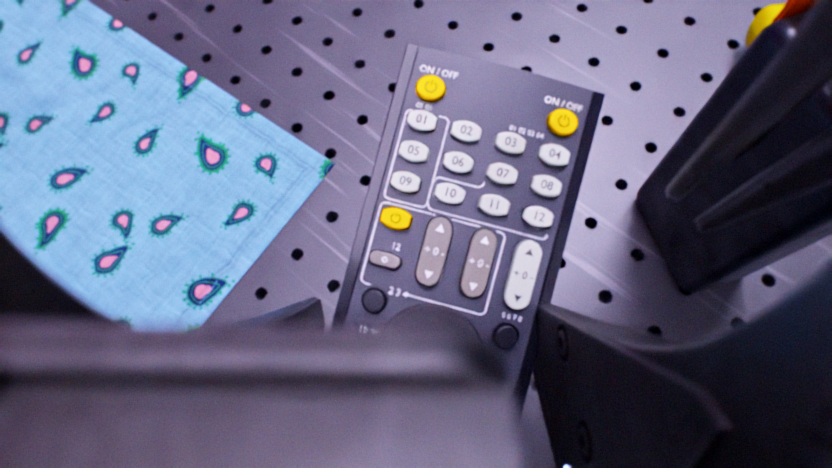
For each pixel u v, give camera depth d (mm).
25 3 328
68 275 265
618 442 87
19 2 328
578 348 106
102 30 314
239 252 260
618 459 87
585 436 102
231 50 302
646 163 255
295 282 253
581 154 139
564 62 278
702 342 63
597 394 96
